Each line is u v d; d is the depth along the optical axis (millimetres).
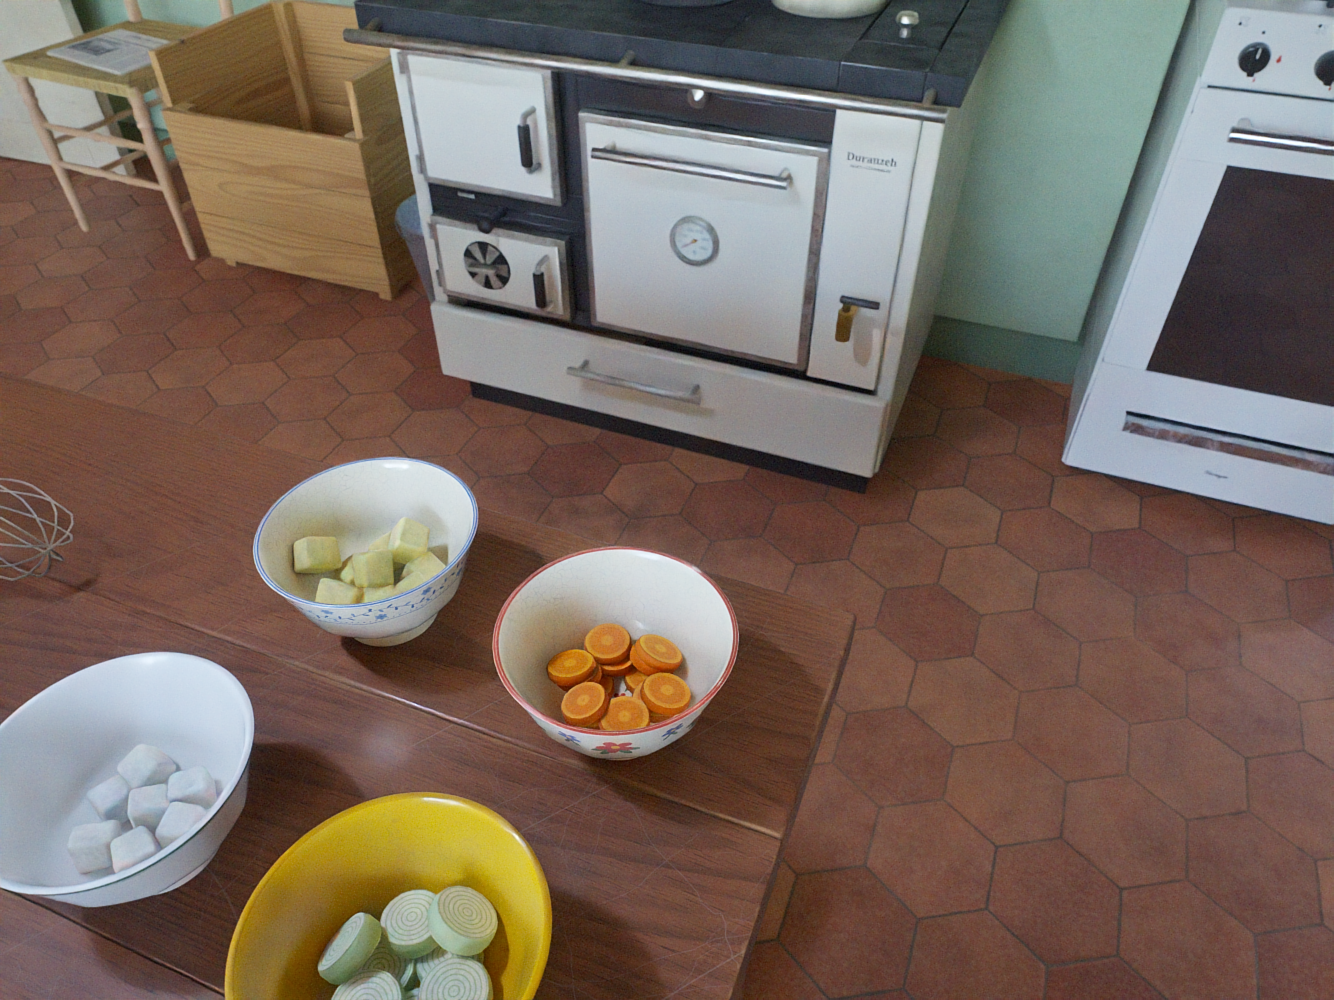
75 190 2606
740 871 491
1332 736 1441
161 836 472
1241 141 1328
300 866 423
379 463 619
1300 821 1338
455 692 575
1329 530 1768
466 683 580
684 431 1823
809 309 1561
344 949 414
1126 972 1189
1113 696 1496
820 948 1212
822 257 1507
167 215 2740
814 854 1305
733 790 526
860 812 1351
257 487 713
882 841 1319
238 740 495
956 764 1408
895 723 1461
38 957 461
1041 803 1360
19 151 2994
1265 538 1753
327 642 604
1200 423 1670
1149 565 1704
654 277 1629
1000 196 1929
